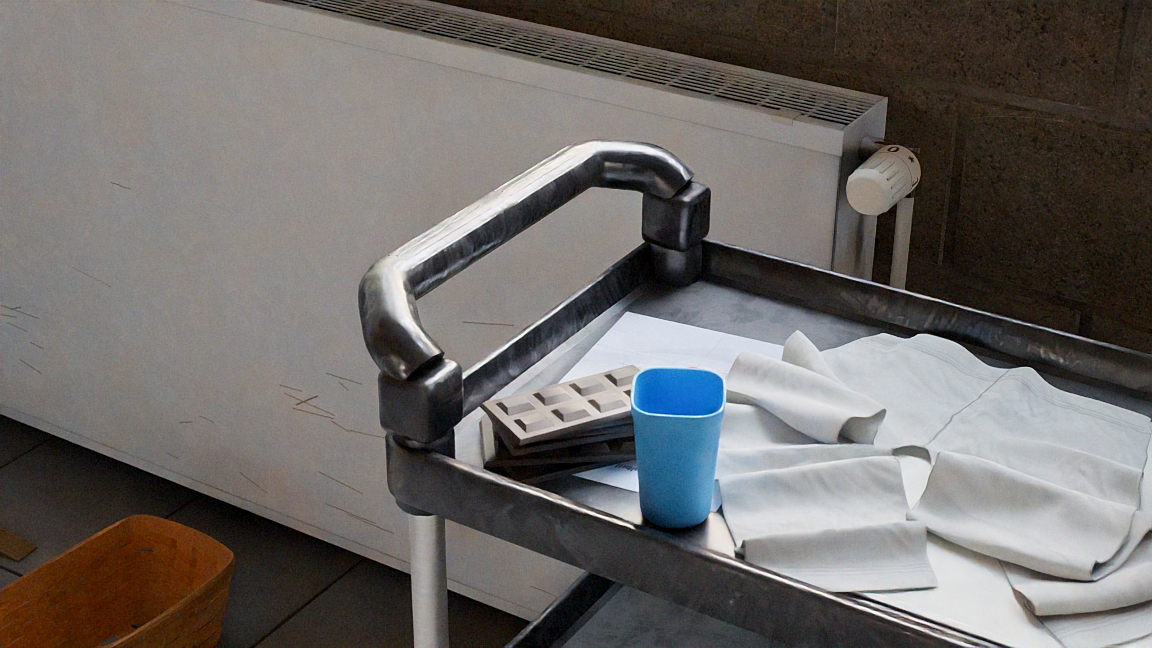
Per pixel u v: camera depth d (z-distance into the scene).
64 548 2.603
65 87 2.266
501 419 1.331
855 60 1.881
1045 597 1.193
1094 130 1.772
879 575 1.235
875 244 1.952
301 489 2.329
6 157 2.381
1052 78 1.775
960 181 1.874
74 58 2.237
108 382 2.454
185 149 2.195
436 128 1.973
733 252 1.618
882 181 1.655
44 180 2.359
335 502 2.303
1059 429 1.398
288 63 2.051
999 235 1.870
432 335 2.098
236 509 2.692
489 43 1.916
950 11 1.804
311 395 2.248
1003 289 1.896
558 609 1.651
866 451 1.350
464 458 1.370
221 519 2.669
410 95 1.974
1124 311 1.830
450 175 1.989
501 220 1.458
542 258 1.966
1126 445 1.382
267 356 2.263
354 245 2.108
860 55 1.875
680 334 1.541
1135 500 1.310
